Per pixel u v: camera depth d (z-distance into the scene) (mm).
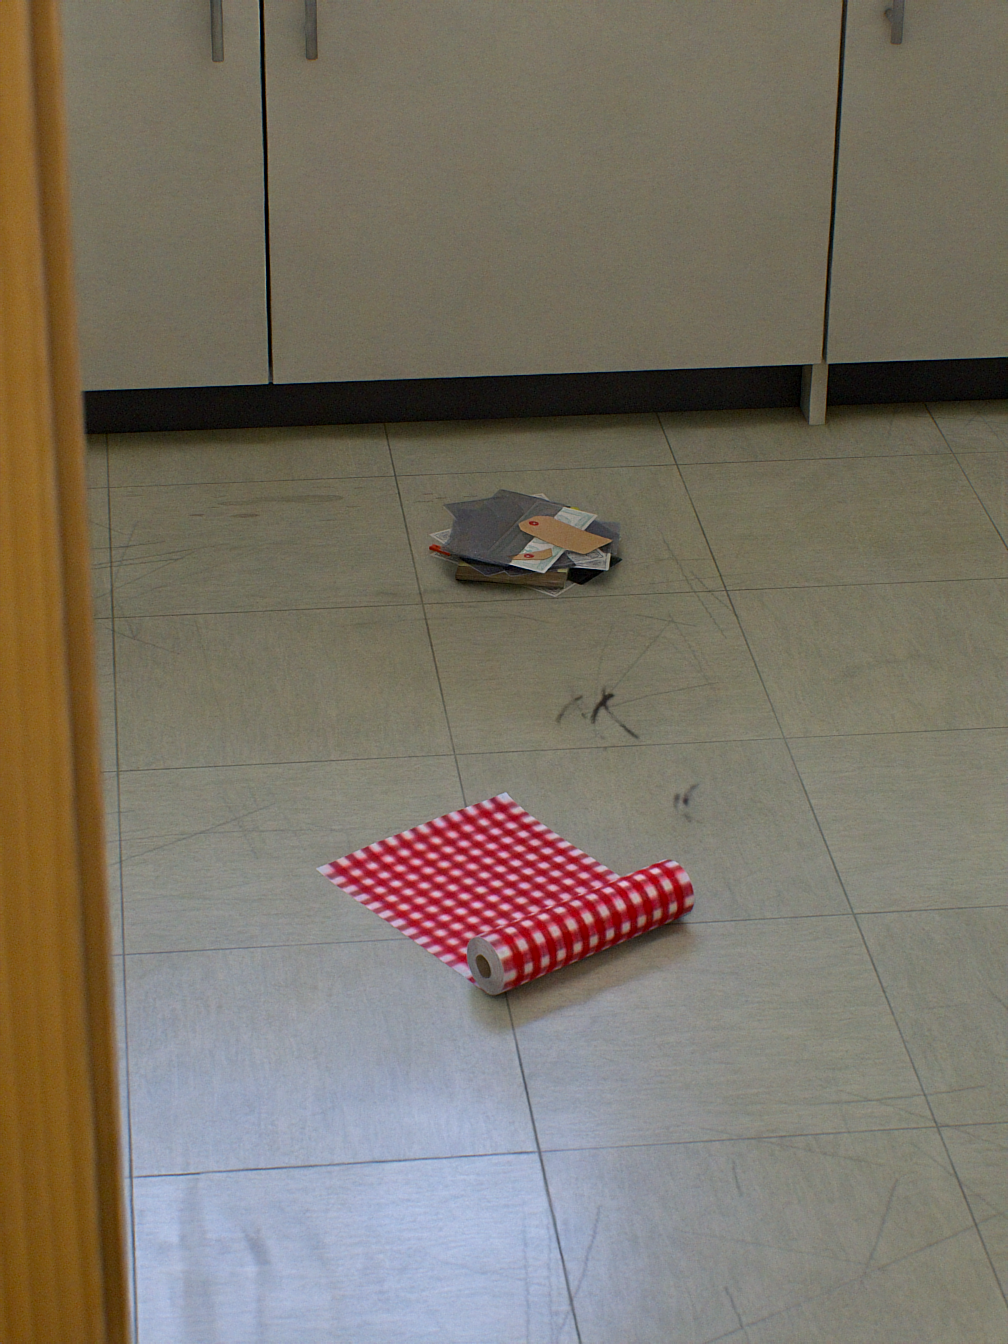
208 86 3412
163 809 2938
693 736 3065
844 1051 2619
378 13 3397
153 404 3641
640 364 3613
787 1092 2570
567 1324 2322
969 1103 2559
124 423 3647
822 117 3506
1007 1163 2492
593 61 3448
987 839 2908
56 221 979
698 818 2934
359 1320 2323
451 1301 2342
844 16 3468
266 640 3224
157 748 3034
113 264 3489
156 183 3453
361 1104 2550
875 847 2894
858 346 3634
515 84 3450
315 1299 2343
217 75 3407
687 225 3545
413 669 3175
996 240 3595
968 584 3347
